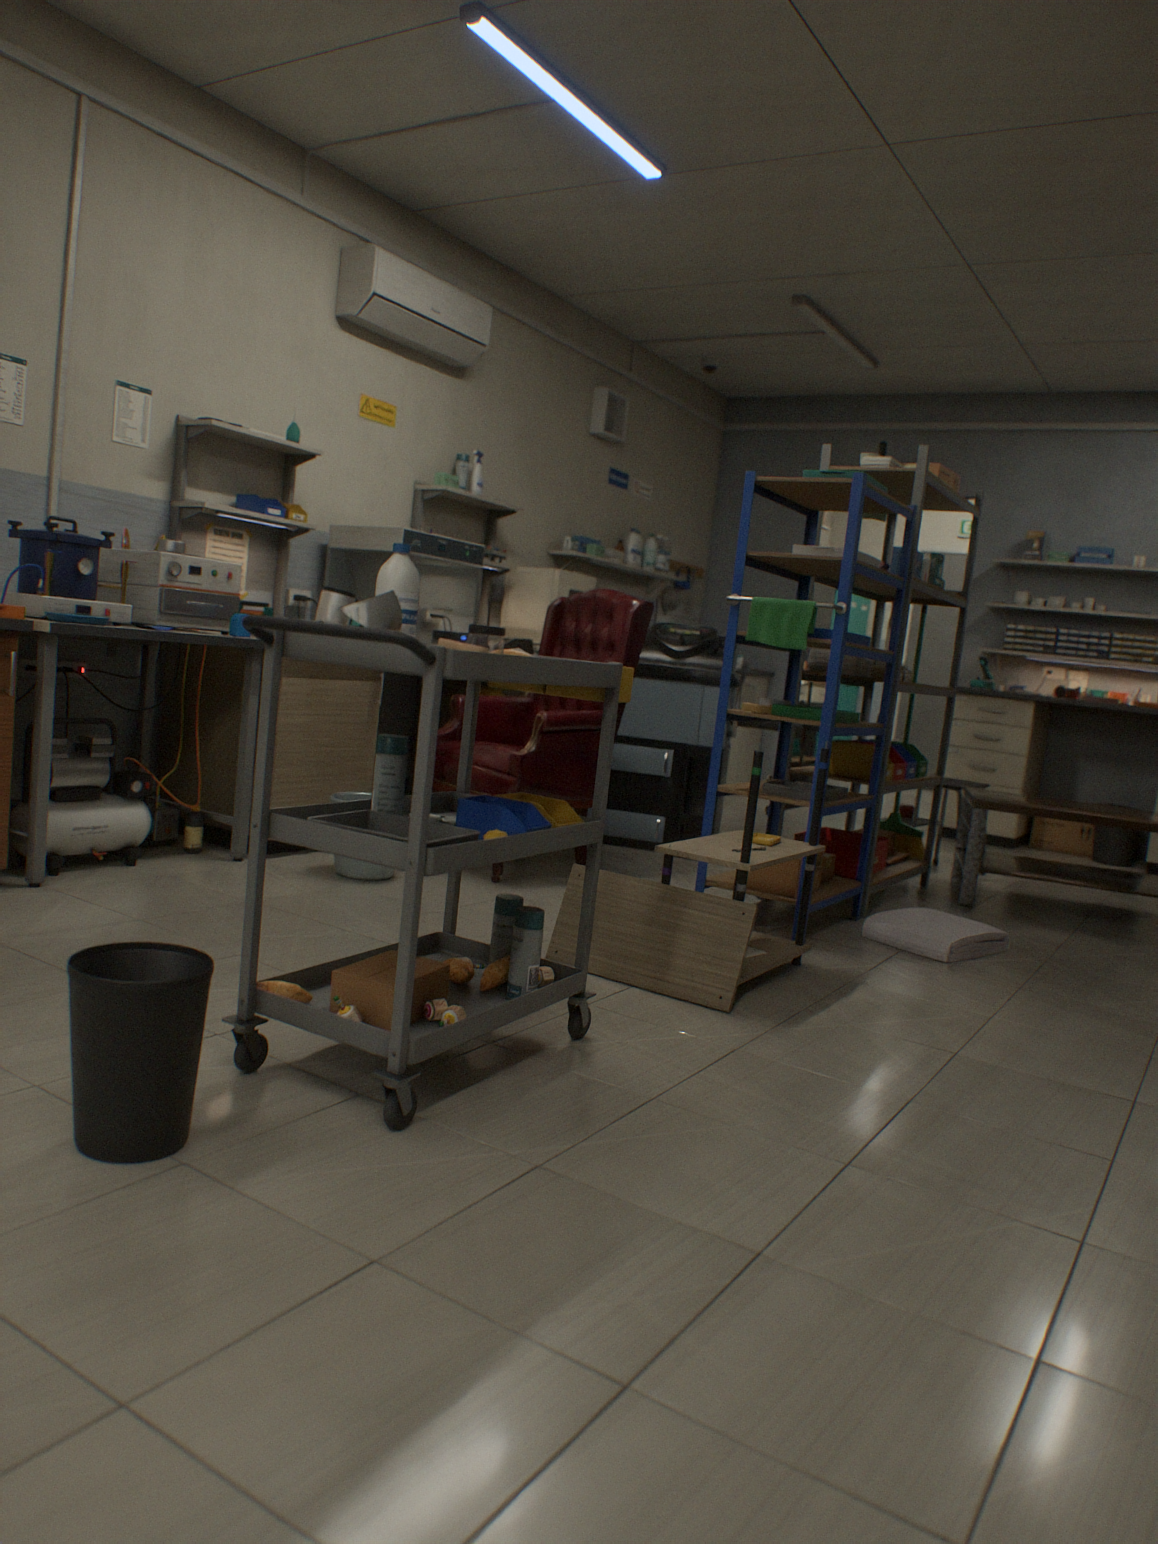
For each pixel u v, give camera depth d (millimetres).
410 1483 1124
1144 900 5183
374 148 4371
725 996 2819
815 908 3661
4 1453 1093
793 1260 1650
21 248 3544
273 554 4644
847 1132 2145
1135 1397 1391
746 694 7502
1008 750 6383
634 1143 1996
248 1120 1913
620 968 2978
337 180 4608
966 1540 1123
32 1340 1274
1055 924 4390
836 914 4134
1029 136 3677
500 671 1979
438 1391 1272
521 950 2320
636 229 4936
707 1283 1563
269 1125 1903
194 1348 1295
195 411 4210
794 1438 1256
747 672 7385
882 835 4683
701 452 7691
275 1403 1219
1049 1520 1160
